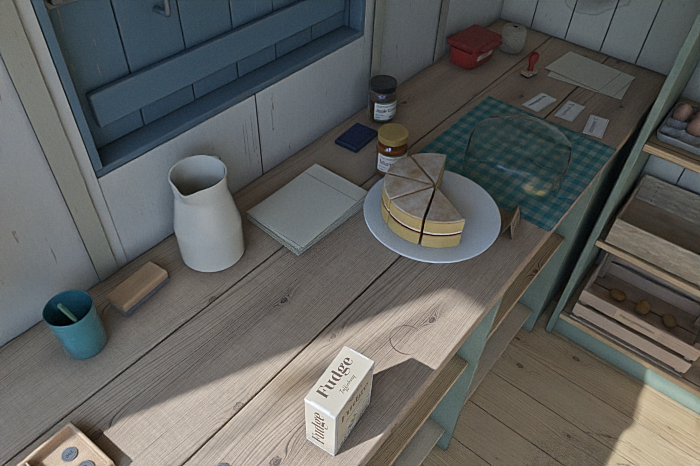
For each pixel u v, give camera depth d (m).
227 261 1.031
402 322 0.975
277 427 0.832
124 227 1.001
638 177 1.838
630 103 1.515
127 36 0.879
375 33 1.319
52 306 0.870
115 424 0.826
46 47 0.743
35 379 0.872
